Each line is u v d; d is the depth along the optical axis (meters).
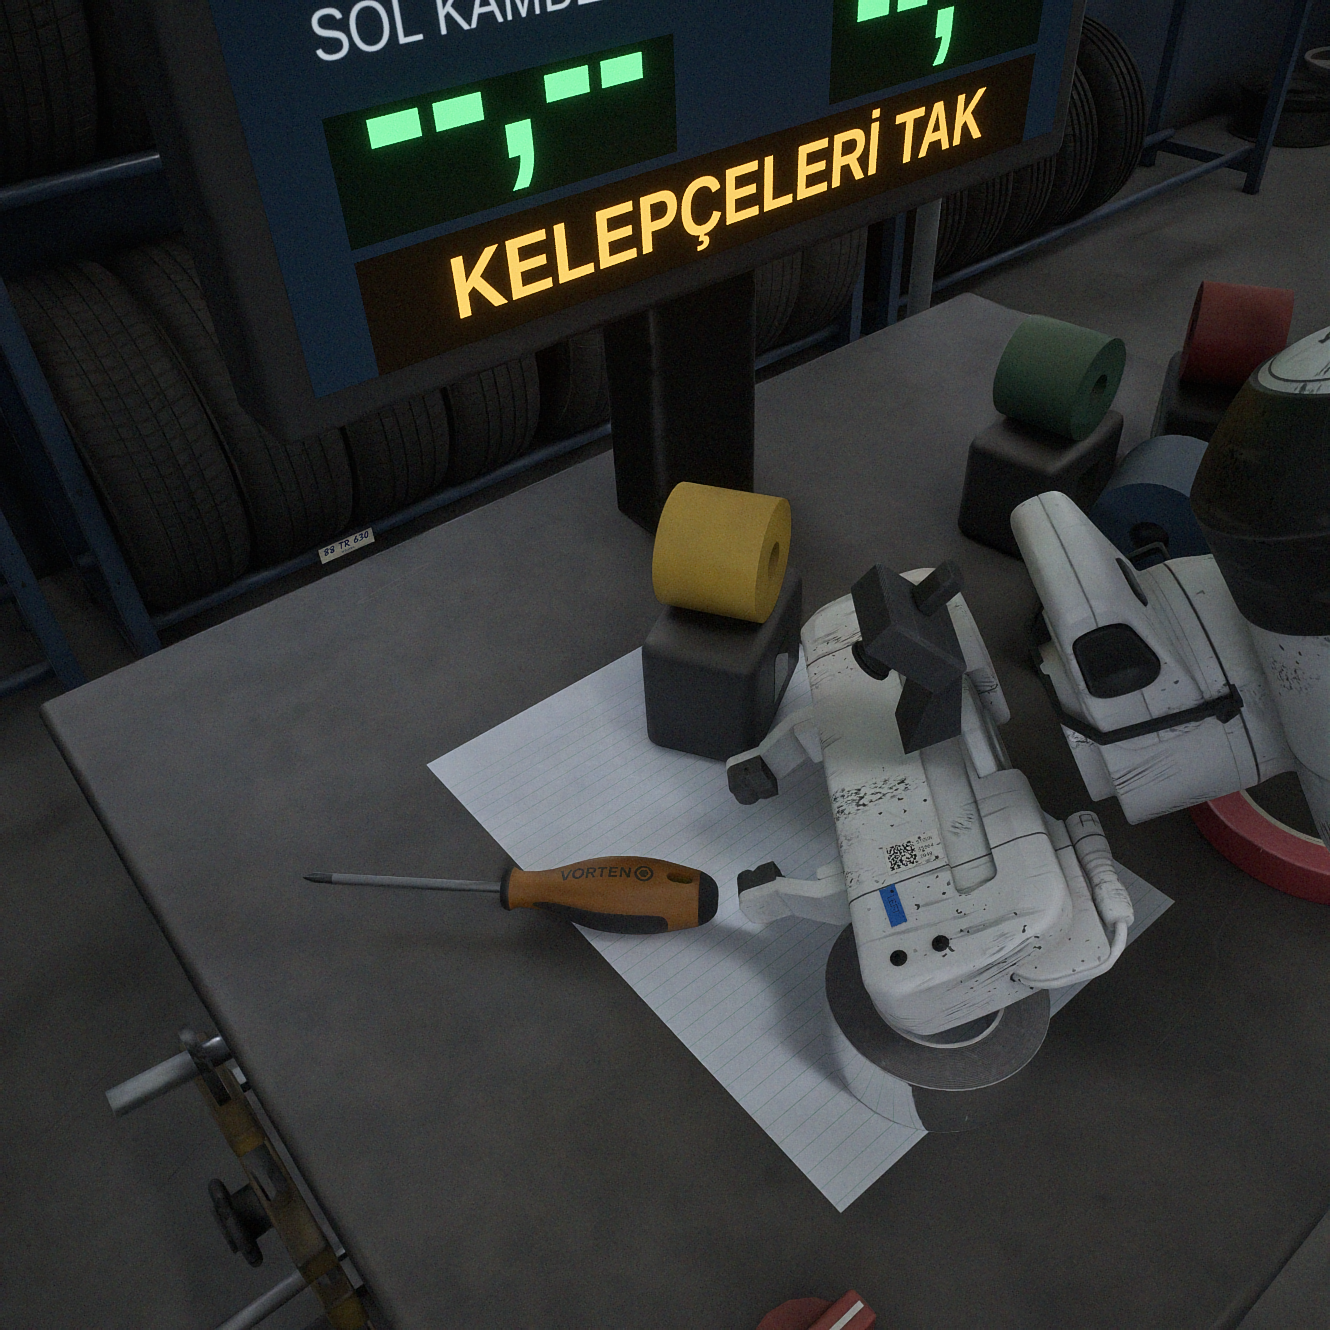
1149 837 0.531
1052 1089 0.441
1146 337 3.140
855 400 0.855
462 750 0.594
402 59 0.432
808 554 0.711
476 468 2.353
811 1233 0.404
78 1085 1.578
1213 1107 0.432
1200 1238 0.397
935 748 0.440
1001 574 0.687
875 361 0.901
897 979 0.380
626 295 0.558
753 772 0.487
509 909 0.500
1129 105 3.127
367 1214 0.416
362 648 0.660
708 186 0.555
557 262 0.521
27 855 1.899
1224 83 4.528
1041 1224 0.403
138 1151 1.503
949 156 0.655
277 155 0.420
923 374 0.882
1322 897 0.496
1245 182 3.915
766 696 0.561
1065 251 3.610
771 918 0.452
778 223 0.597
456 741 0.599
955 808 0.417
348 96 0.426
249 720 0.618
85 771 0.594
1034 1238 0.399
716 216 0.568
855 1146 0.427
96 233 2.227
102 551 1.951
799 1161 0.423
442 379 0.515
